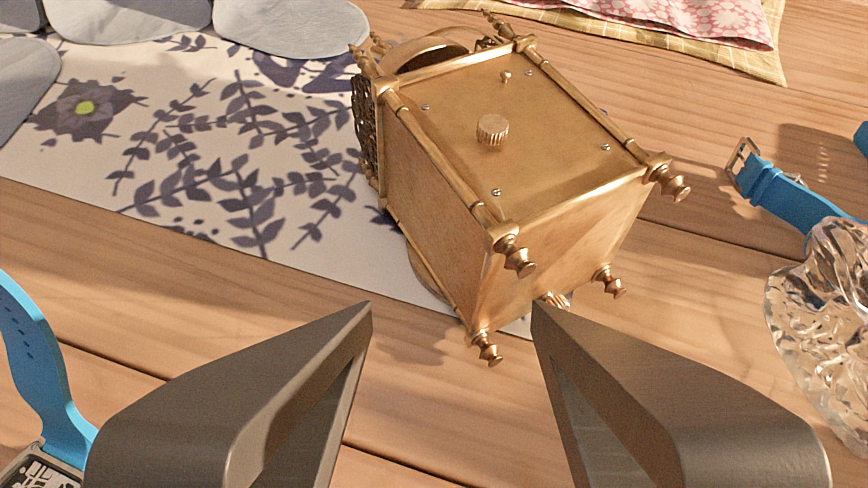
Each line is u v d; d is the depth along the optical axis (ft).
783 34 1.285
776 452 0.221
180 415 0.246
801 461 0.219
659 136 1.034
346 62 1.111
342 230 0.852
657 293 0.820
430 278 0.786
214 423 0.240
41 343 0.478
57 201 0.865
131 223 0.846
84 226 0.838
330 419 0.378
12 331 0.486
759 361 0.760
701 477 0.218
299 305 0.776
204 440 0.230
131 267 0.798
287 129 0.982
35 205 0.858
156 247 0.822
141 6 1.189
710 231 0.899
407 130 0.654
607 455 0.352
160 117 0.978
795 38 1.277
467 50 0.798
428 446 0.668
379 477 0.642
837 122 1.093
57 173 0.893
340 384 0.401
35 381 0.512
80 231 0.832
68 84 1.026
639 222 0.903
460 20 1.236
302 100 1.022
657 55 1.202
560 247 0.647
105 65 1.062
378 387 0.710
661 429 0.236
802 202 0.857
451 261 0.692
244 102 1.018
